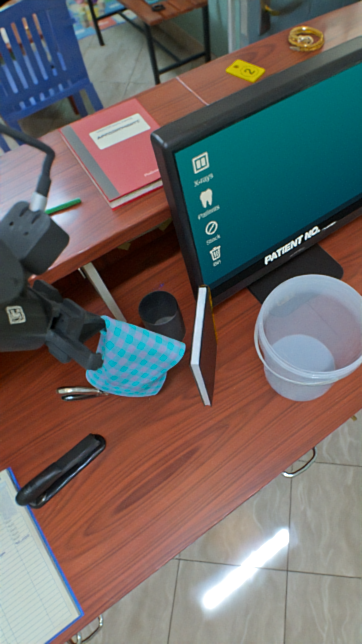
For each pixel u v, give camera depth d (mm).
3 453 680
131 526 631
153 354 483
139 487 656
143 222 576
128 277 829
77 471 656
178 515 637
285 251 703
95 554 614
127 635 1196
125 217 570
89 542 622
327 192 645
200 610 1222
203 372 556
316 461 1407
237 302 801
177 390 725
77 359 316
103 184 571
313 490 1367
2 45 1318
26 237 274
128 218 569
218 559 1281
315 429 693
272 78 446
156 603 1231
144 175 578
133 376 497
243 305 798
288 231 661
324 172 599
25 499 594
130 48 2477
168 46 2480
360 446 1428
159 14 1829
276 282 806
